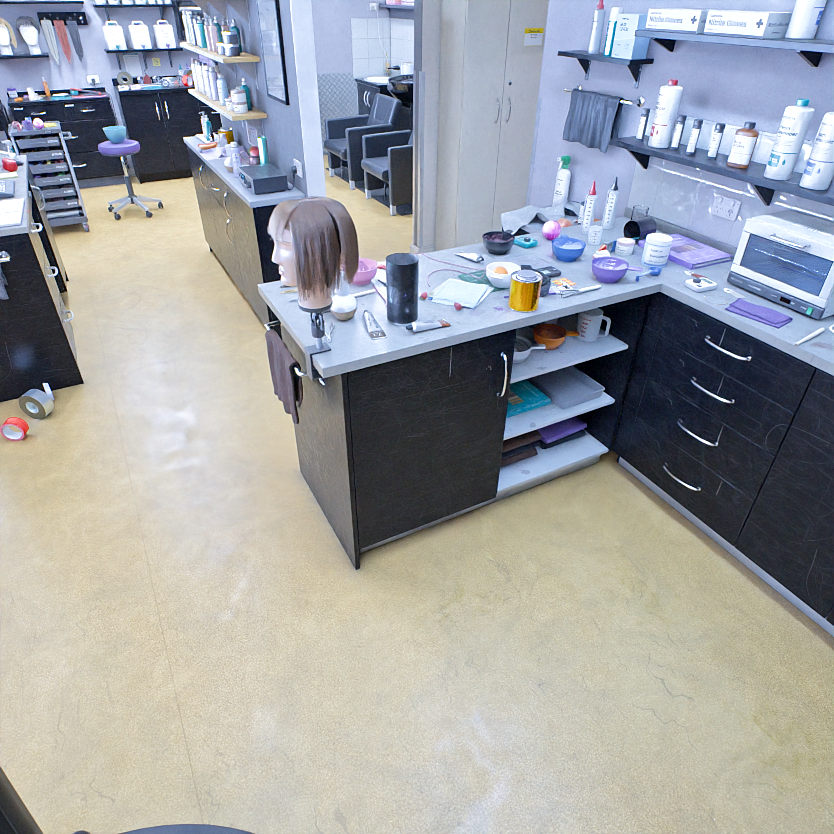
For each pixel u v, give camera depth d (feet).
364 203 19.660
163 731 5.734
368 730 5.749
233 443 9.341
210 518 8.026
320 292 5.115
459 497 7.526
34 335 9.930
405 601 6.956
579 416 9.049
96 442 9.347
